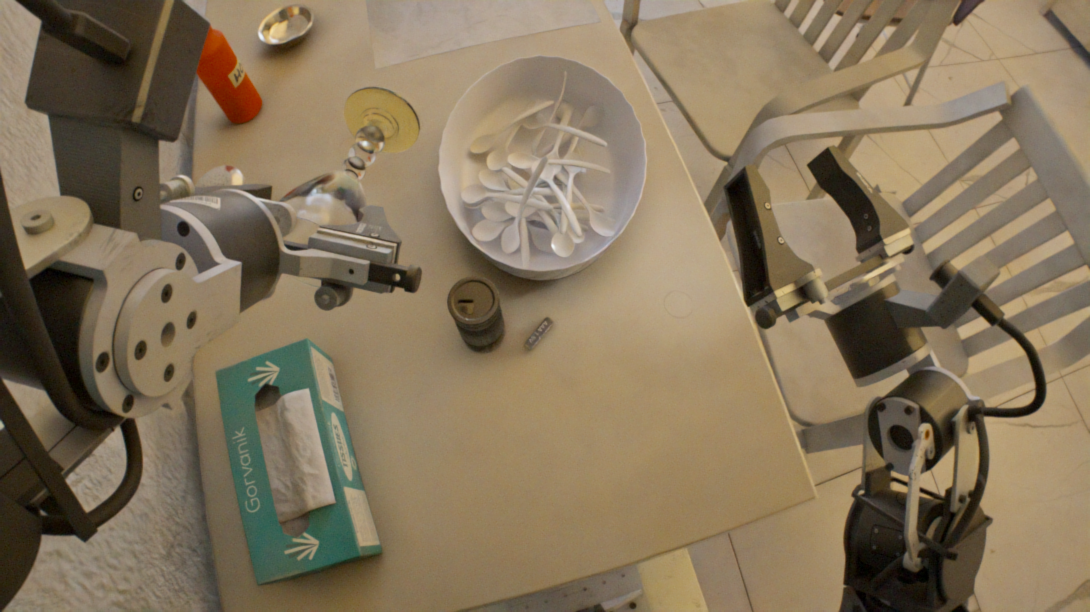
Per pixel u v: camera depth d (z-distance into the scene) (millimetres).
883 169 1647
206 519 617
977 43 1892
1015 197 841
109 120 134
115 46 127
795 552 1262
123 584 439
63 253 127
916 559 296
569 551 574
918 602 305
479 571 565
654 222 707
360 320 659
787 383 966
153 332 148
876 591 334
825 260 1050
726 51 1236
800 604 1219
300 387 554
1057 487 1302
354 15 840
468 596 556
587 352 648
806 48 1251
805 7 1225
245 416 542
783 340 993
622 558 571
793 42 1257
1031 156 797
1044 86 1825
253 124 763
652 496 594
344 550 500
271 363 562
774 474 601
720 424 621
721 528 582
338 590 554
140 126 137
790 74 1217
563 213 652
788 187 1611
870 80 938
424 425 617
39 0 105
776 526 1285
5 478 139
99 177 142
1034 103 776
